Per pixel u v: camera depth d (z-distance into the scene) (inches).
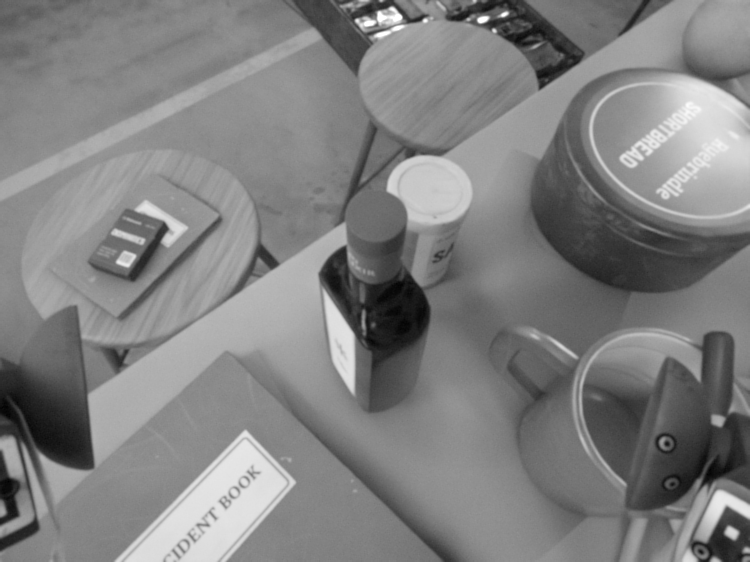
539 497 11.07
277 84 57.38
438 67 33.59
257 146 52.95
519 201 14.86
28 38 59.16
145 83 56.55
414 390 12.07
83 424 4.01
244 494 10.40
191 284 25.25
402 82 32.73
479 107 31.97
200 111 54.92
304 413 11.70
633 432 11.45
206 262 25.88
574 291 13.52
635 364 10.15
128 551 9.83
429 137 30.55
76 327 4.21
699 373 9.14
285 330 12.64
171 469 10.57
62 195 27.41
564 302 13.35
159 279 25.19
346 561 9.92
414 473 11.19
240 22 62.15
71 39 59.40
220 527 10.10
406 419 11.74
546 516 10.89
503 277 13.63
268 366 12.19
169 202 26.92
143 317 24.30
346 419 11.68
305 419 11.64
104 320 24.14
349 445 11.41
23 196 48.73
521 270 13.76
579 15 65.73
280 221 48.66
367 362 8.12
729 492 3.58
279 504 10.35
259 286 13.19
